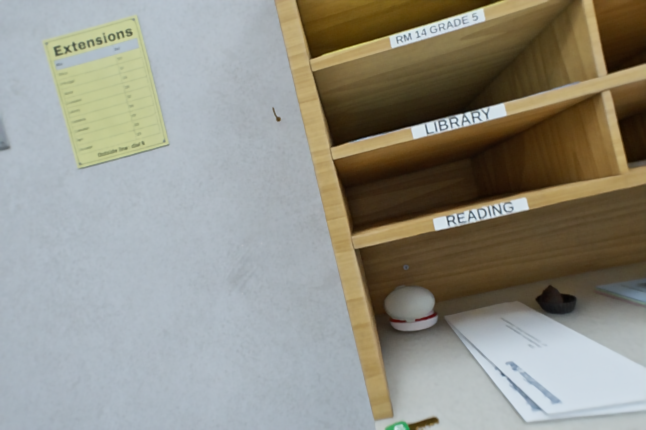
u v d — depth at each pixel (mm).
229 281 623
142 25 626
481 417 261
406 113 484
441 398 296
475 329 412
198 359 633
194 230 627
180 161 626
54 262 656
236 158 615
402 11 364
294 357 615
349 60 280
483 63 359
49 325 660
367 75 318
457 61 336
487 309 468
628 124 513
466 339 396
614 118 264
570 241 547
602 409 241
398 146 292
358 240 283
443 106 493
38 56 647
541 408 253
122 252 642
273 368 619
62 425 662
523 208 269
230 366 627
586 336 347
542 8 273
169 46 622
